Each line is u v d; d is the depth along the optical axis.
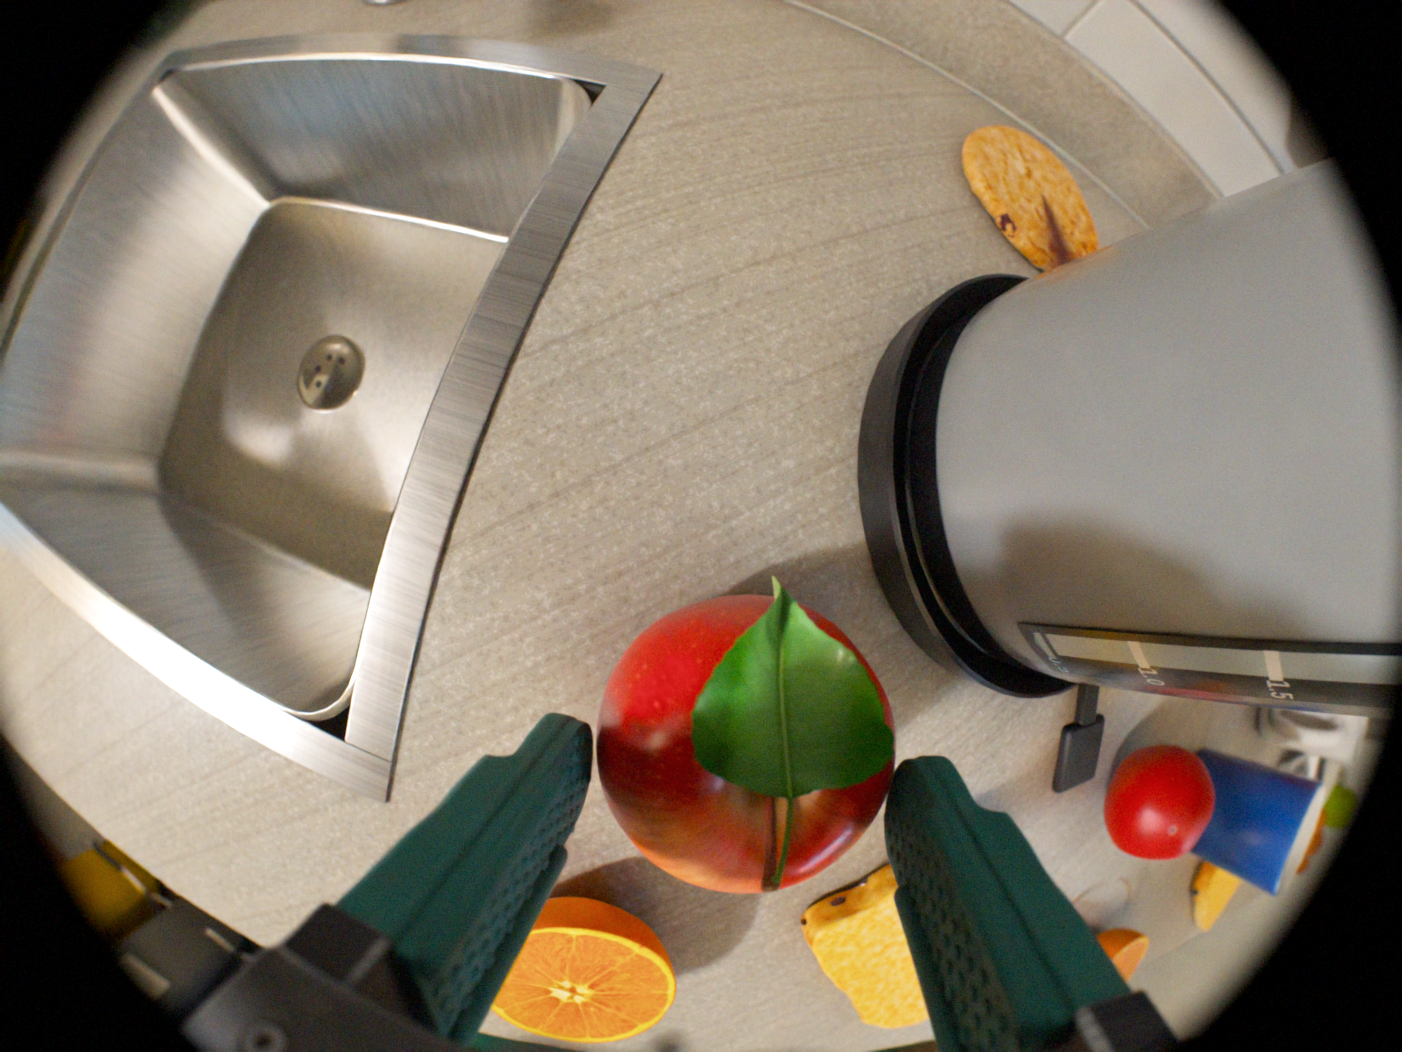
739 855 0.084
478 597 0.144
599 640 0.149
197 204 0.197
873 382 0.164
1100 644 0.091
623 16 0.164
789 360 0.164
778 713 0.086
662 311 0.158
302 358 0.266
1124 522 0.076
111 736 0.110
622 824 0.091
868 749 0.083
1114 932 0.166
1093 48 0.138
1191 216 0.062
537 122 0.184
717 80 0.168
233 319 0.256
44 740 0.097
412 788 0.136
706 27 0.170
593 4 0.162
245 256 0.258
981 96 0.194
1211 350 0.054
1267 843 0.115
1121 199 0.209
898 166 0.179
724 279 0.162
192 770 0.119
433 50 0.147
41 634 0.103
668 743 0.087
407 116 0.184
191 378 0.248
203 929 0.640
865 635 0.163
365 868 0.130
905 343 0.150
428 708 0.139
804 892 0.155
